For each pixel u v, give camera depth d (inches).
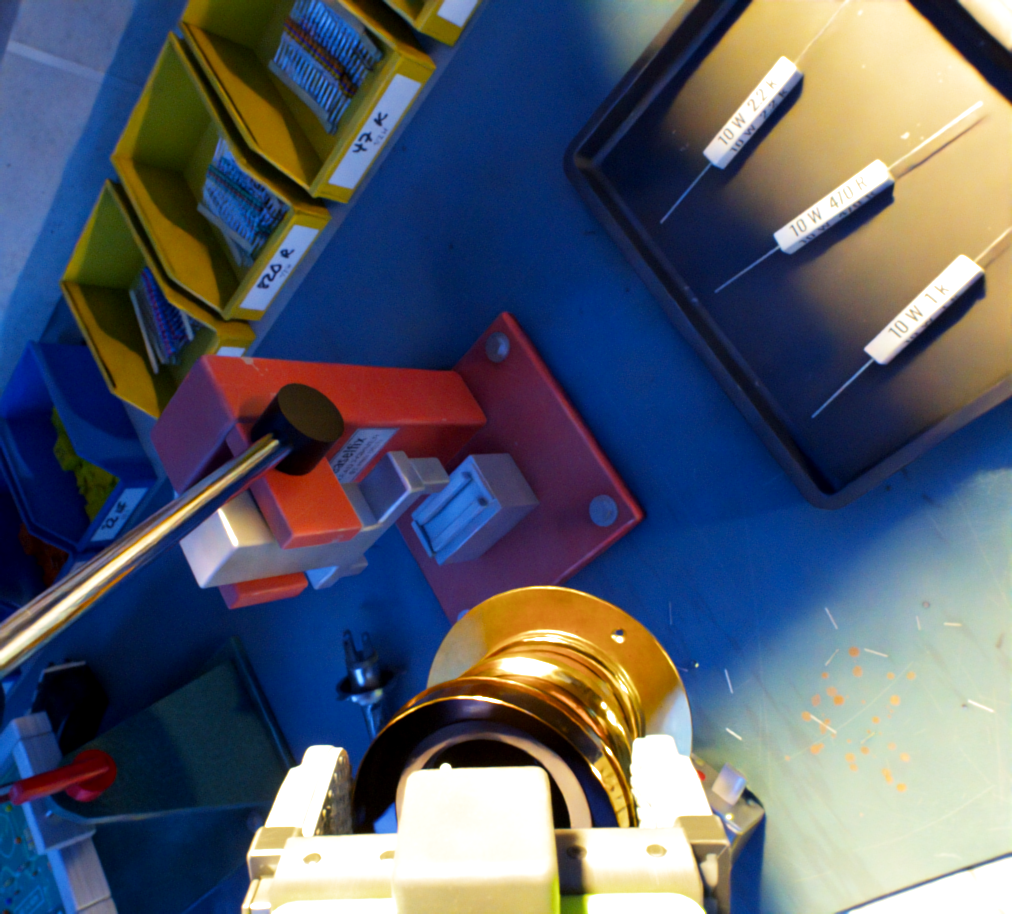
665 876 7.77
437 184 21.67
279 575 16.36
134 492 30.79
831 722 16.61
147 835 32.10
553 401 19.40
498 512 18.89
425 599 22.98
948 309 14.77
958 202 14.60
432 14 19.96
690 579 18.16
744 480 17.28
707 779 17.74
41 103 27.06
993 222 14.33
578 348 19.45
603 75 18.61
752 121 16.21
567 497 19.35
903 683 15.77
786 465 15.88
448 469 21.50
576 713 10.47
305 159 23.66
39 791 21.13
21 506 32.35
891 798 16.06
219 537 14.55
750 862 17.84
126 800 23.55
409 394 19.06
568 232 19.40
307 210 23.64
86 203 30.67
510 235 20.39
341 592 25.05
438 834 7.10
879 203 15.31
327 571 17.76
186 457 16.23
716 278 17.19
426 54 21.61
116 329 29.36
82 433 29.99
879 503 15.78
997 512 14.68
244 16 24.66
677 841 8.19
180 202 27.35
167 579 30.72
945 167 14.68
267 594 16.05
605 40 18.53
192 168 27.93
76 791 22.26
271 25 25.05
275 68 24.40
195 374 15.85
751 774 17.67
